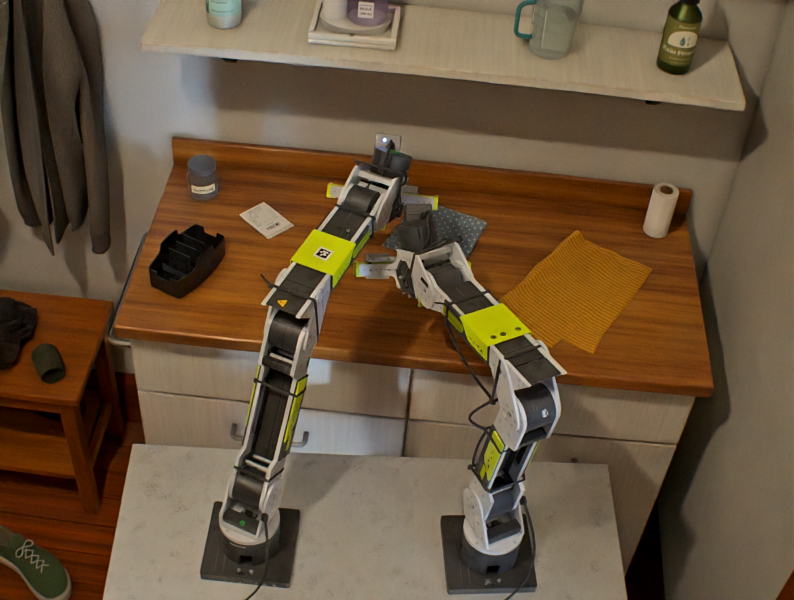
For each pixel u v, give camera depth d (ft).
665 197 7.086
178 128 7.439
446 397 6.782
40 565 8.132
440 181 7.501
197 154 7.511
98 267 8.388
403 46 6.303
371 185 5.861
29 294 8.486
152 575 5.679
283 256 6.971
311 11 6.531
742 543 6.303
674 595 7.670
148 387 6.959
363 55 6.209
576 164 7.372
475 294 5.250
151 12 6.837
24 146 7.110
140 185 7.805
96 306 8.439
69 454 8.643
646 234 7.340
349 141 7.402
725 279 7.308
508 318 5.098
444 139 7.327
